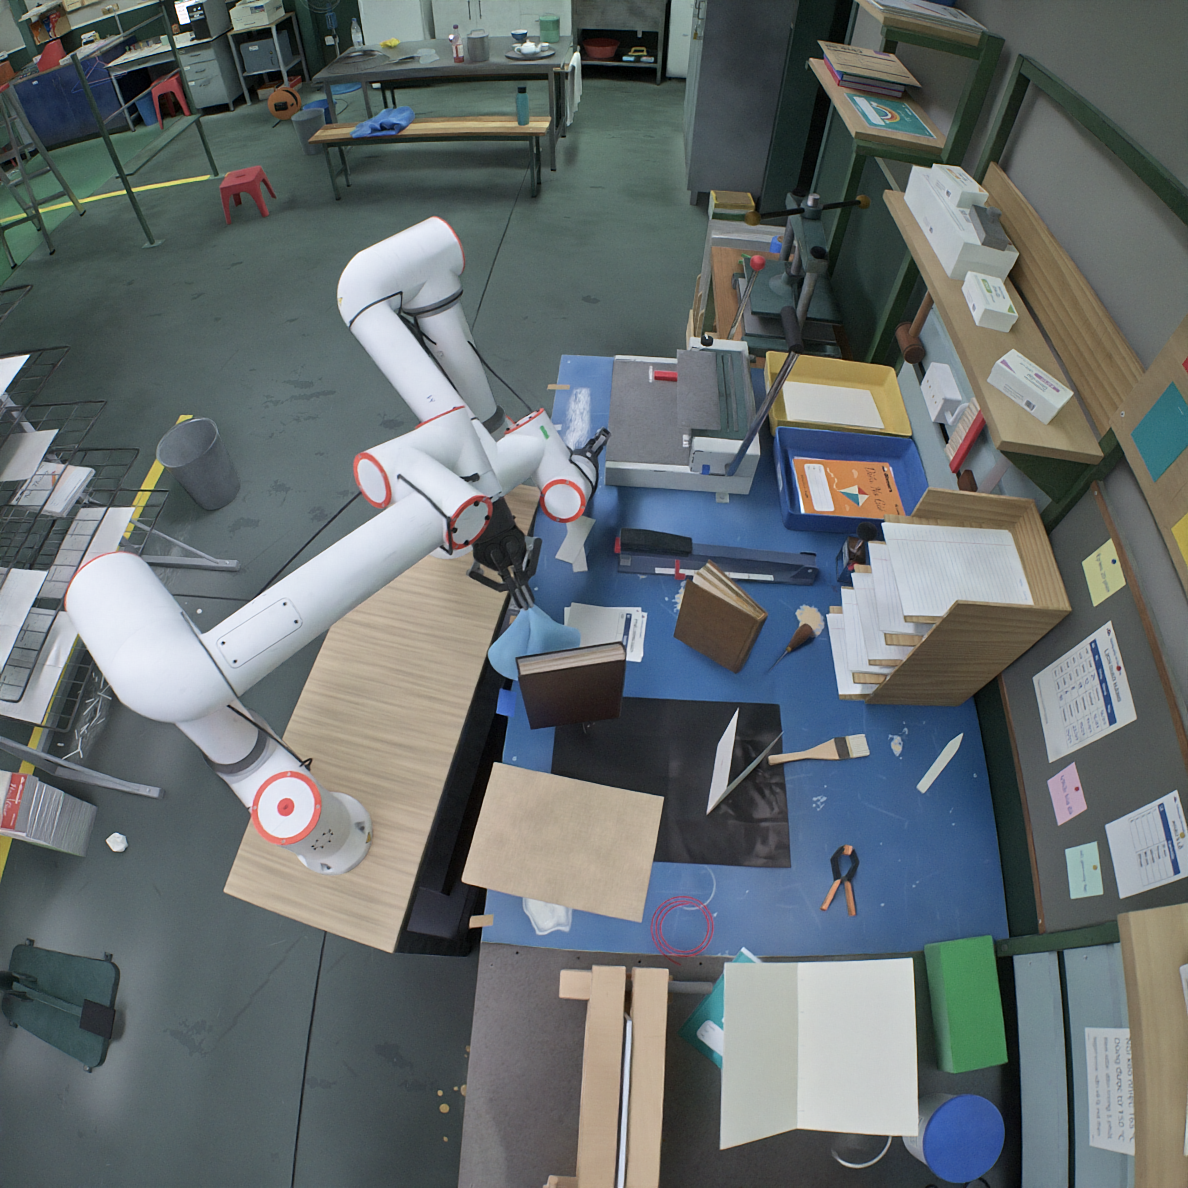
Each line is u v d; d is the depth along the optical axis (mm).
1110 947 695
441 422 889
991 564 975
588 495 1136
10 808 1435
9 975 1409
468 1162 780
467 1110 822
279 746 1000
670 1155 795
